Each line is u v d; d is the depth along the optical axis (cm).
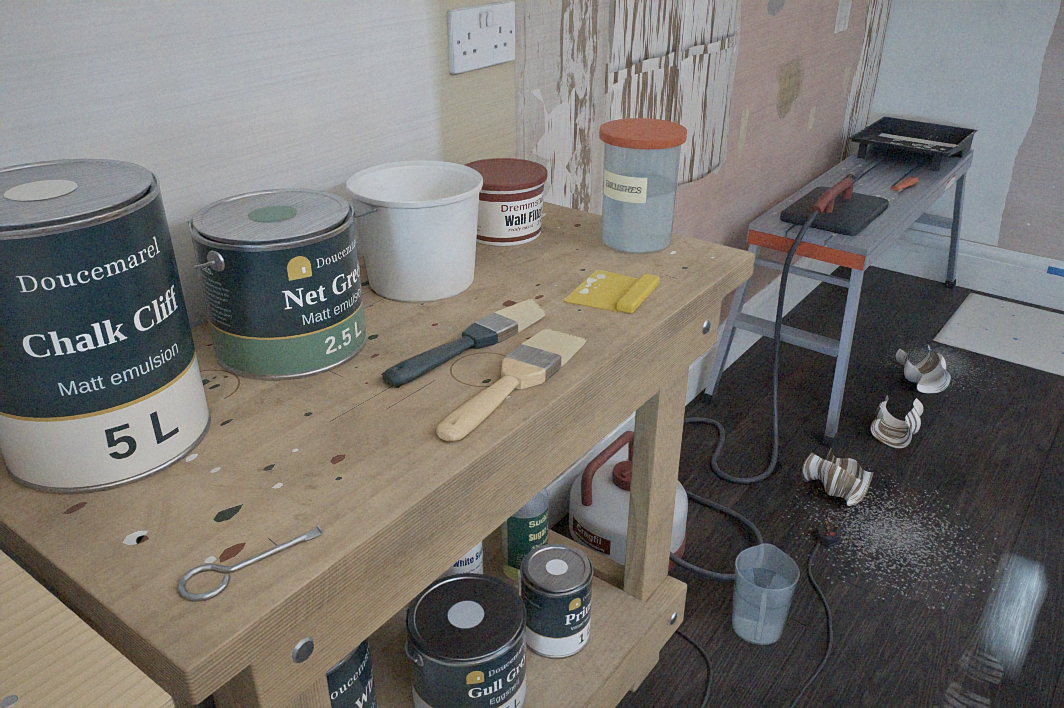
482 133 133.5
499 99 134.4
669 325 102.4
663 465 129.8
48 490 72.1
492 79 131.6
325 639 69.8
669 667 155.8
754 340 263.8
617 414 102.2
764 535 187.1
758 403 234.4
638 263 115.6
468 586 121.3
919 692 151.1
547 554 129.7
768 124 226.4
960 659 157.5
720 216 218.6
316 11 102.2
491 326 95.9
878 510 194.9
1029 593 172.0
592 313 102.3
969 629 163.8
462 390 86.9
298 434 80.0
